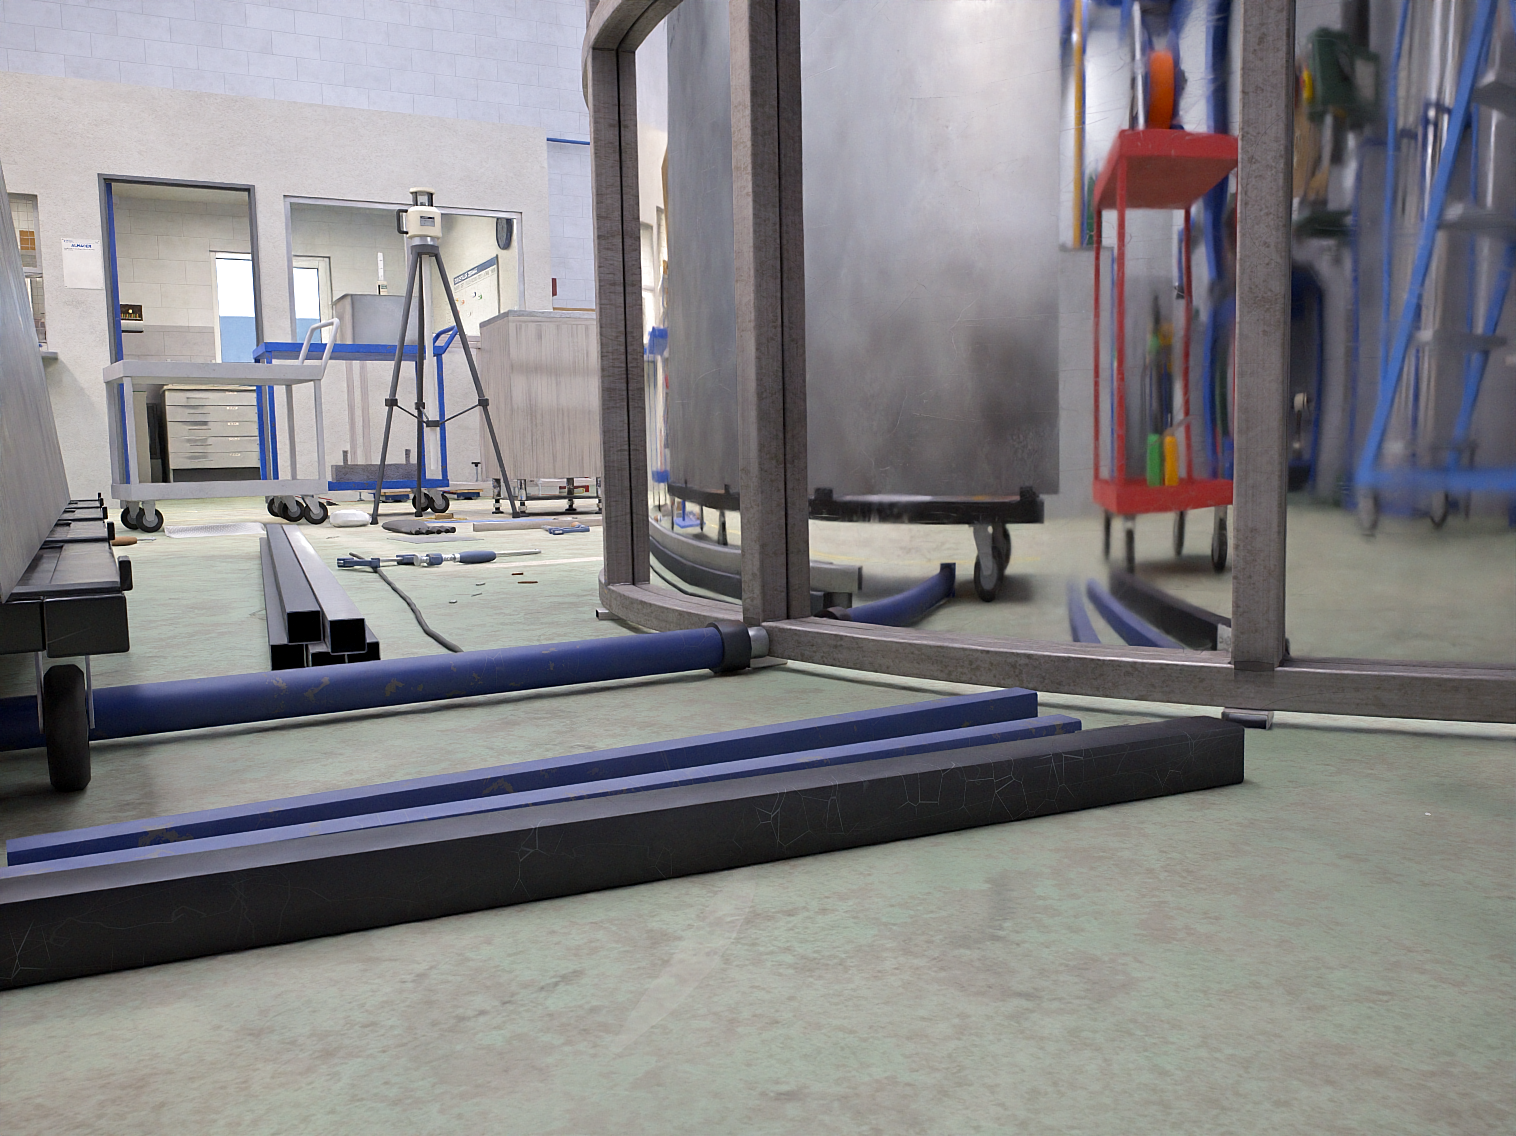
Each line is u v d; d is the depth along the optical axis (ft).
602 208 6.275
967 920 2.240
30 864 2.356
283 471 27.312
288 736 3.875
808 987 1.973
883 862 2.567
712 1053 1.762
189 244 35.292
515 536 13.721
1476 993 1.901
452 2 38.143
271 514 19.927
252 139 26.542
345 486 19.124
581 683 4.508
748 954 2.109
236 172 26.446
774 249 4.832
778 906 2.330
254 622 6.702
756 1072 1.706
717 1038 1.807
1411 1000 1.882
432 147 28.273
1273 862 2.516
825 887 2.426
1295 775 3.170
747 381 4.866
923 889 2.403
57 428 25.268
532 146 29.326
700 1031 1.831
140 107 25.533
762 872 2.521
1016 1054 1.741
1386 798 2.949
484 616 6.749
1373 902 2.286
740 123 4.781
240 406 34.047
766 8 4.739
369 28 37.091
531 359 18.030
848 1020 1.856
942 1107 1.604
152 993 2.003
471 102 38.626
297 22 36.169
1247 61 3.569
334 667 4.082
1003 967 2.034
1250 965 2.021
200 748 3.736
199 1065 1.759
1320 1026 1.805
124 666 5.310
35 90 24.670
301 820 2.723
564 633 6.027
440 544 12.665
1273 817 2.818
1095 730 3.061
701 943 2.161
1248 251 3.614
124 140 25.444
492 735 3.828
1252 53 3.562
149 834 2.569
